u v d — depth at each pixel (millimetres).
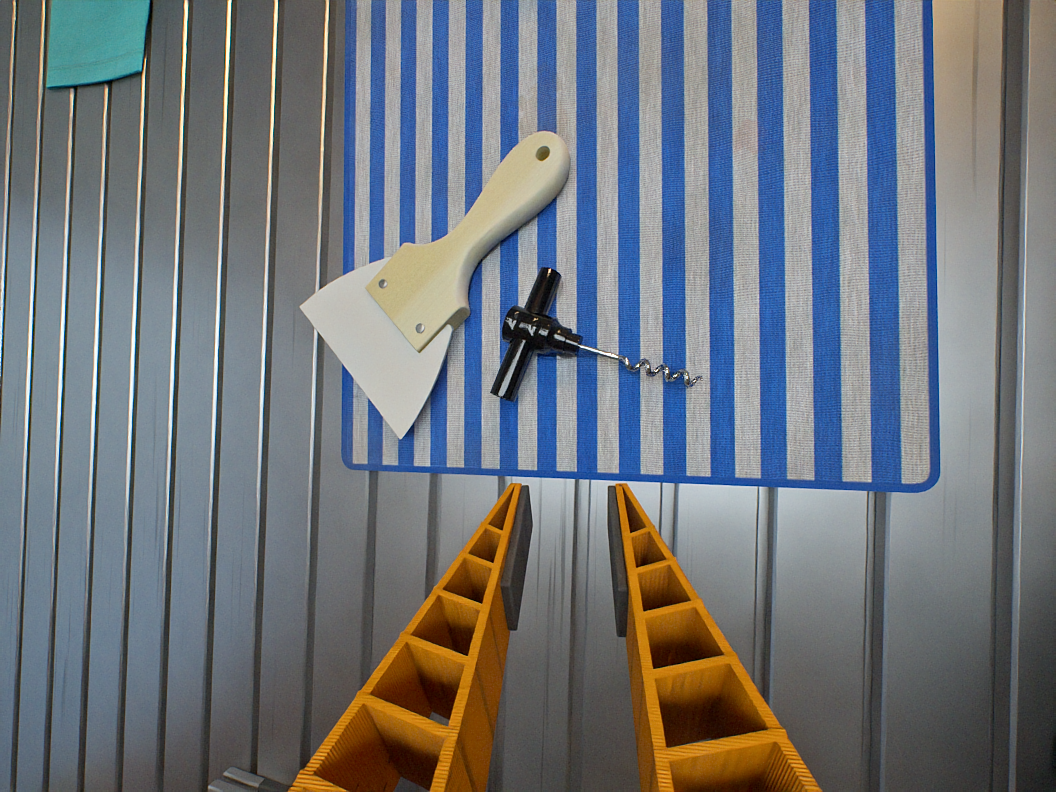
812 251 219
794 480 219
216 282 346
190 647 347
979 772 199
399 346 272
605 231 250
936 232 207
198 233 353
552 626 259
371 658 310
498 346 269
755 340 226
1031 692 194
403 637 64
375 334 277
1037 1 198
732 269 230
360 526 301
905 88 209
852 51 215
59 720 393
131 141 379
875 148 212
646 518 86
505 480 283
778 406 222
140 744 362
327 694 307
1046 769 192
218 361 347
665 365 224
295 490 319
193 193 355
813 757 218
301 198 322
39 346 412
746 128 229
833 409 215
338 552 306
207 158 351
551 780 258
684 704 59
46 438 406
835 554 217
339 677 304
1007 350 204
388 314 269
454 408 277
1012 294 202
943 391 205
